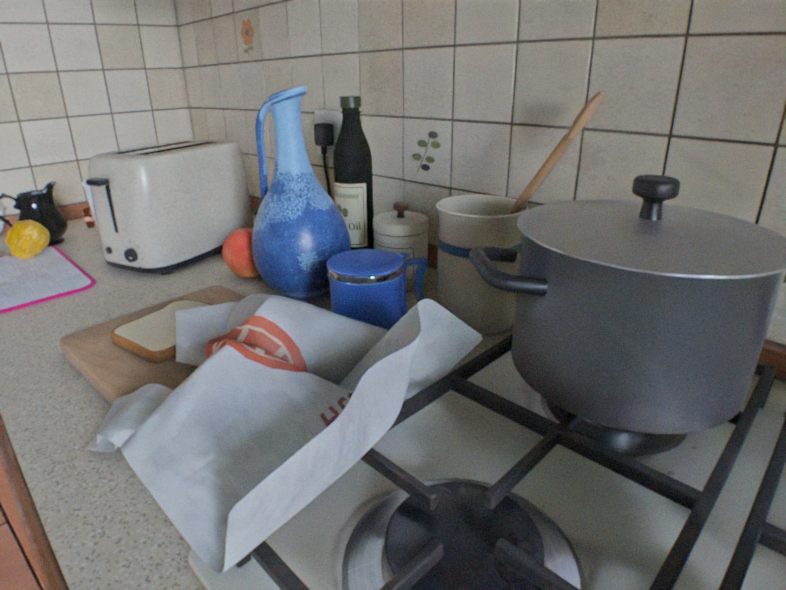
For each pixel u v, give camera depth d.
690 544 0.269
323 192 0.680
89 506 0.364
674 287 0.307
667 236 0.343
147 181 0.752
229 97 1.139
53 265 0.855
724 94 0.472
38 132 1.076
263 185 0.688
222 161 0.874
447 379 0.429
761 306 0.319
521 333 0.414
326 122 0.904
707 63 0.474
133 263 0.804
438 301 0.628
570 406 0.375
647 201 0.376
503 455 0.403
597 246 0.339
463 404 0.468
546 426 0.370
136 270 0.808
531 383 0.406
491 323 0.598
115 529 0.345
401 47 0.743
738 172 0.483
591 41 0.548
